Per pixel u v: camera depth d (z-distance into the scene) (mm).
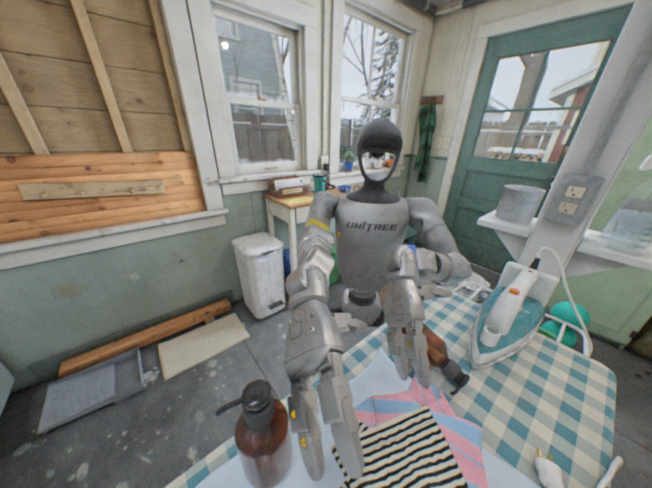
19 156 985
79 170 1104
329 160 2018
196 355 1453
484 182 2309
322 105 1800
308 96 1681
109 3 1027
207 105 1316
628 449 1080
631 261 535
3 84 909
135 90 1171
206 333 1609
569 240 601
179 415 1154
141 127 1233
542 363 471
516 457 332
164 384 1290
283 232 1987
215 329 1644
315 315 281
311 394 270
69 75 1026
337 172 2113
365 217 624
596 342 1642
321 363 248
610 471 312
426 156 2634
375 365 455
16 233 1049
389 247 650
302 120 1751
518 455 334
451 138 2412
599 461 331
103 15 1029
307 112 1720
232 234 1700
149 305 1509
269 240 1619
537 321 519
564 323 602
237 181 1542
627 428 1158
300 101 1728
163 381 1305
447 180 2535
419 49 2230
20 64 940
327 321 277
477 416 379
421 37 2191
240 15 1345
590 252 581
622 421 1186
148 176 1275
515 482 307
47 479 936
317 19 1553
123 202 1247
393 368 450
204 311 1677
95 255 1249
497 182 2227
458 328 550
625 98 469
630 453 1066
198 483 299
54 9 946
